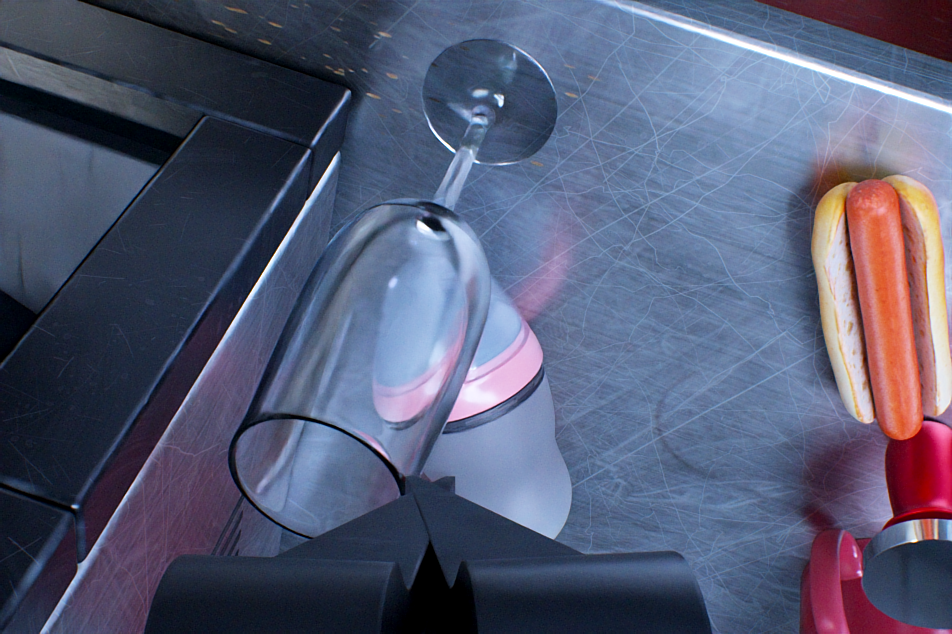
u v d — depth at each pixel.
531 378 0.491
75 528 0.292
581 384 0.553
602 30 0.430
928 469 0.484
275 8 0.459
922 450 0.492
